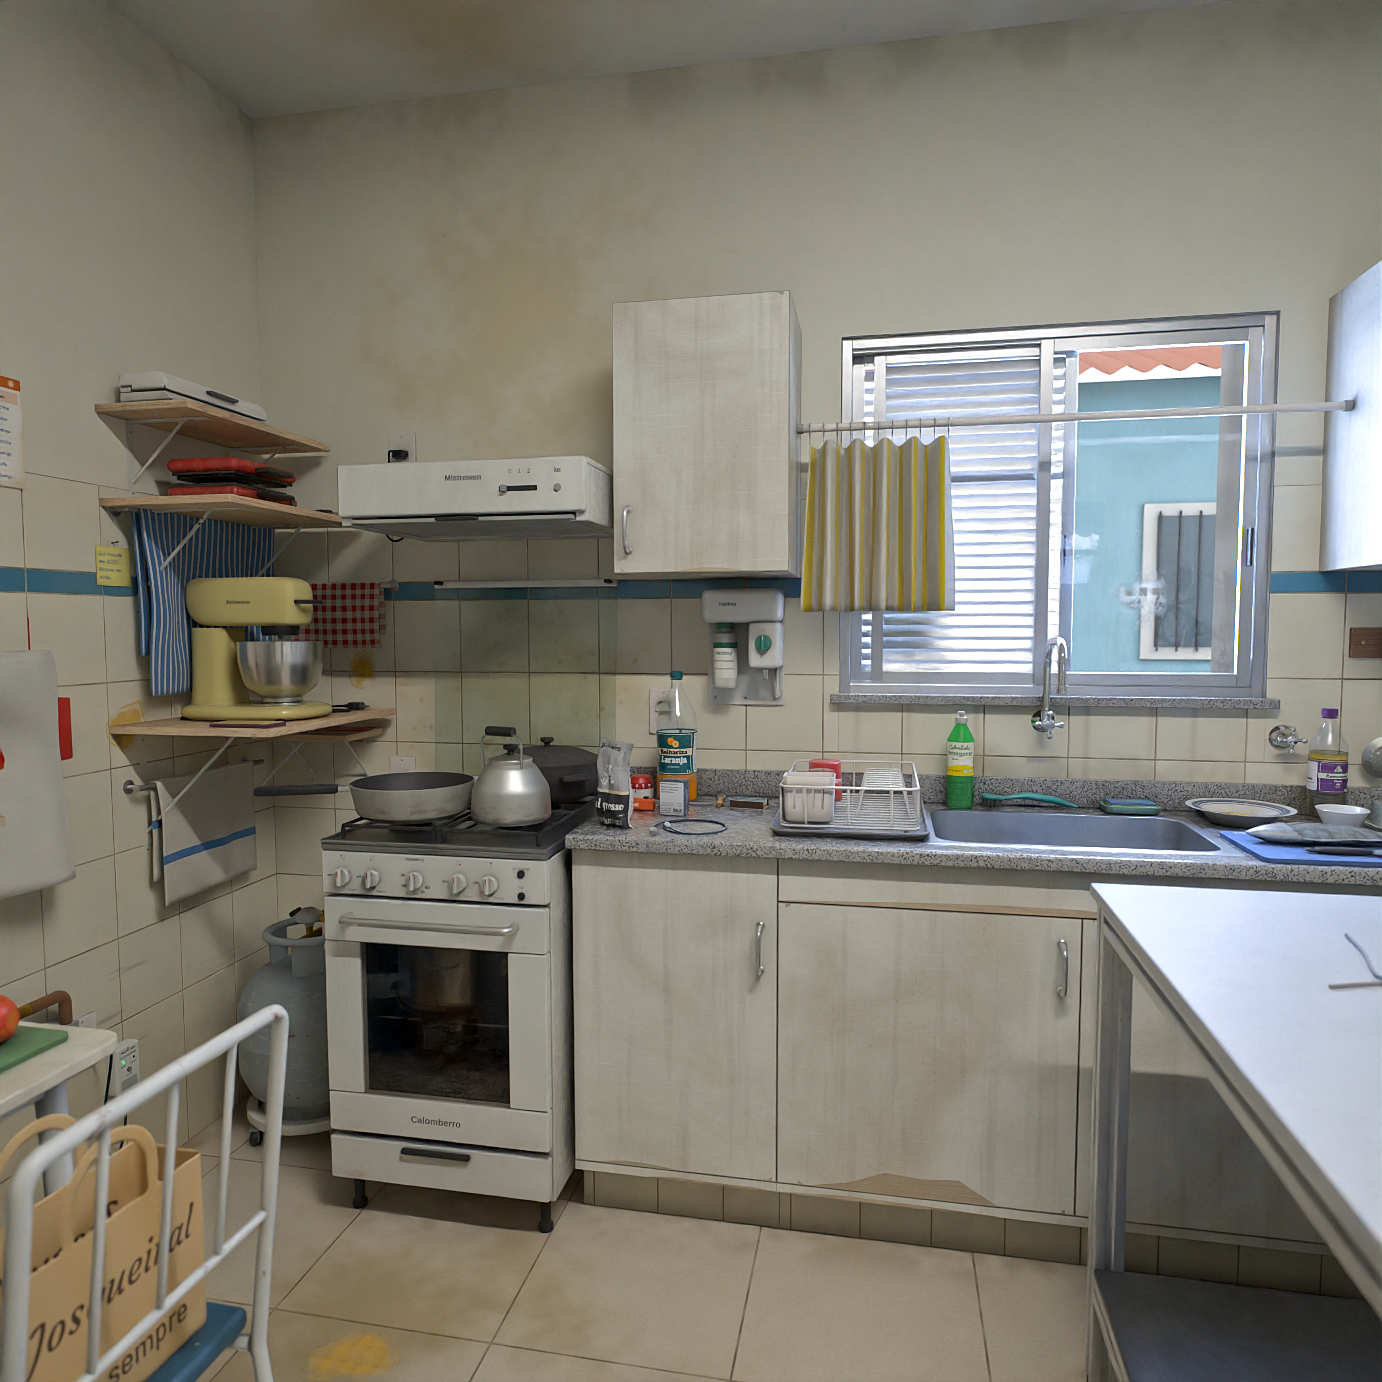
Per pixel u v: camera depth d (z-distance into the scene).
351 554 2.695
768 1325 1.811
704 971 2.034
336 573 2.708
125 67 2.223
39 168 2.000
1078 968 1.881
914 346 2.387
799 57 2.368
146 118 2.288
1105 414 2.151
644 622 2.539
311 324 2.676
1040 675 2.373
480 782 2.103
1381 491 1.935
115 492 2.205
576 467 2.078
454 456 2.618
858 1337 1.780
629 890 2.055
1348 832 1.872
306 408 2.696
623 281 2.492
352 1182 2.279
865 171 2.355
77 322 2.100
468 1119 2.052
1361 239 2.152
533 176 2.521
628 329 2.186
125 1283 1.068
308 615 2.371
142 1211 1.090
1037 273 2.292
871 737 2.440
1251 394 2.237
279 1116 1.177
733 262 2.433
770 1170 2.034
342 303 2.653
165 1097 2.381
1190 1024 1.136
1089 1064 1.889
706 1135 2.058
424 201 2.586
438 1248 2.037
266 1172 1.178
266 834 2.763
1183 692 2.304
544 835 2.133
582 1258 2.004
